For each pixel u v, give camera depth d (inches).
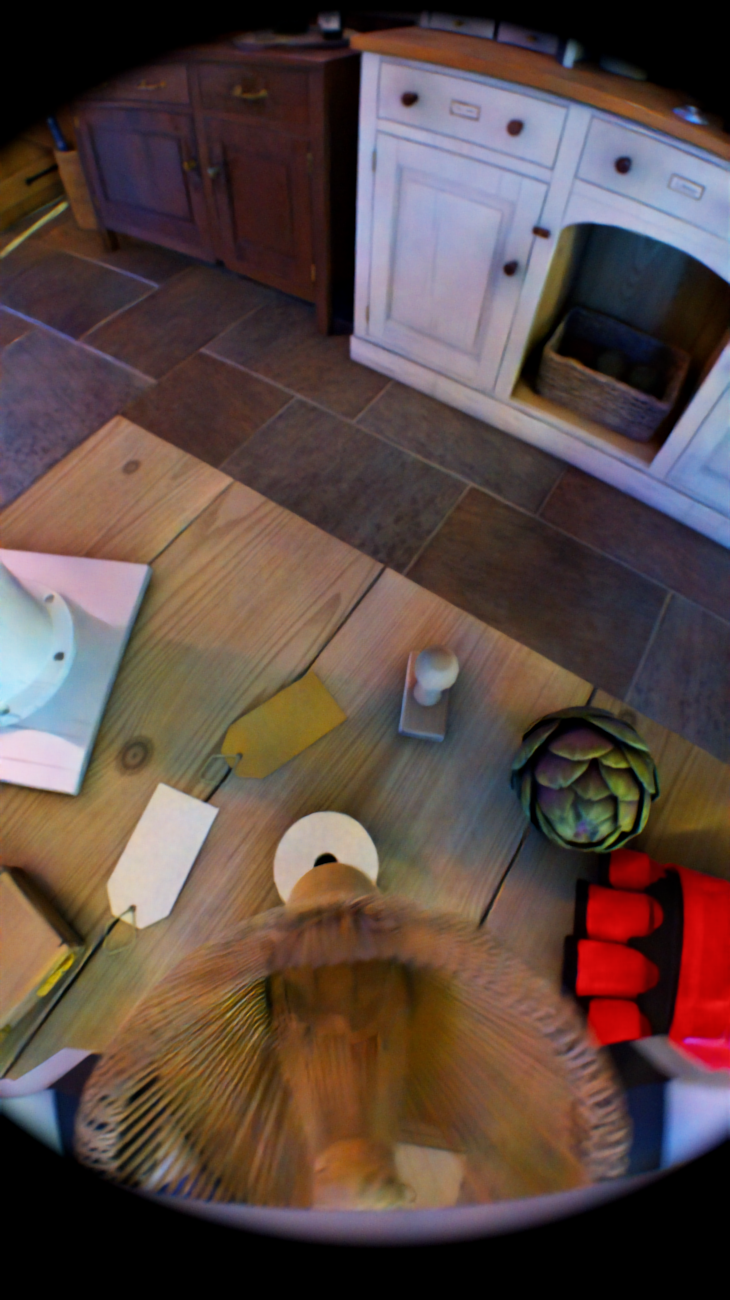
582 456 60.78
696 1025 9.87
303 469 59.73
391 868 14.16
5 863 13.45
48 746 14.65
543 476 61.48
